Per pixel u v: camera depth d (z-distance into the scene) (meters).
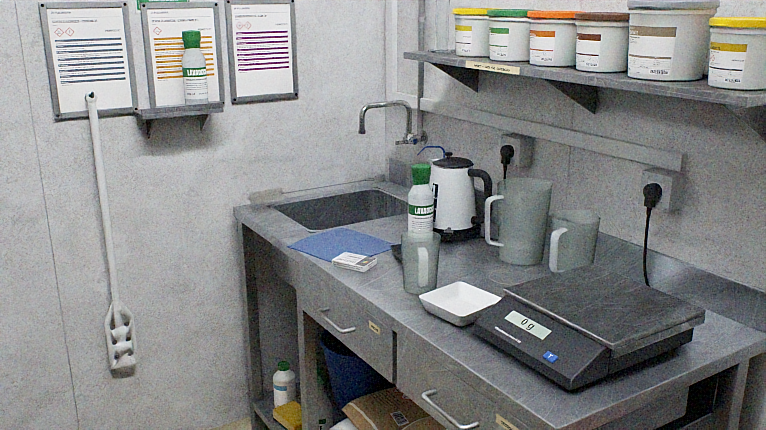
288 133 2.498
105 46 2.102
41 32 2.011
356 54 2.562
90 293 2.271
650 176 1.660
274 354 2.700
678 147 1.641
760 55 1.284
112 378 2.382
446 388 1.464
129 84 2.165
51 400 2.291
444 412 1.417
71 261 2.214
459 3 2.221
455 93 2.311
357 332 1.768
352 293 1.748
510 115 2.106
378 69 2.626
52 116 2.081
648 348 1.374
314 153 2.573
